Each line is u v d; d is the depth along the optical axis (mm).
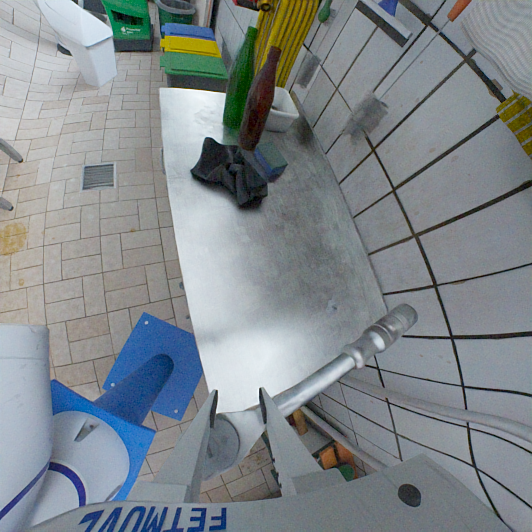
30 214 864
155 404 881
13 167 859
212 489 829
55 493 141
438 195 327
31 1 1235
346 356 152
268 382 374
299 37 487
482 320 285
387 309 480
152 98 1436
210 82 961
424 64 268
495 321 264
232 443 106
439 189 322
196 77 907
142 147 1279
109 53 1135
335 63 450
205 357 346
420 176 349
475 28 99
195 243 403
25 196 867
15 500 108
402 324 169
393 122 368
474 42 101
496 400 251
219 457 99
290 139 625
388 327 166
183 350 1017
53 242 899
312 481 51
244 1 540
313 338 441
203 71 901
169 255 1150
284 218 512
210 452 99
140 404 447
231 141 525
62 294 858
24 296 756
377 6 250
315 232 539
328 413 876
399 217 411
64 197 982
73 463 166
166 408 895
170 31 935
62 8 831
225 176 427
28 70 1047
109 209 1080
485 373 278
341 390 744
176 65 843
